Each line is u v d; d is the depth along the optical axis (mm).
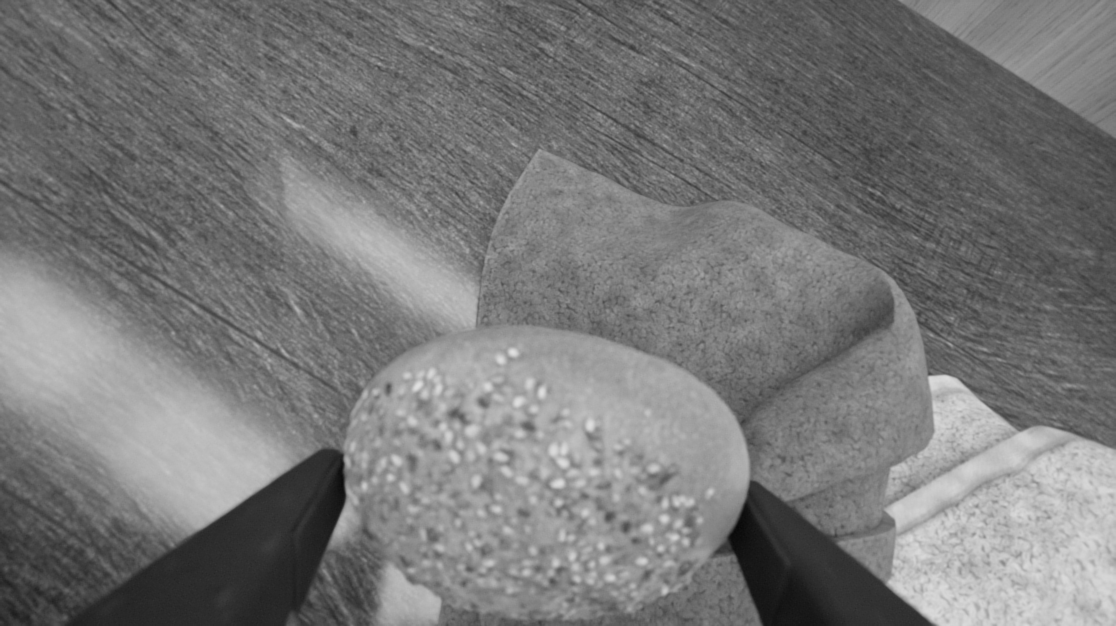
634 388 92
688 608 173
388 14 283
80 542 184
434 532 93
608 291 215
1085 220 316
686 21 317
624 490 90
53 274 212
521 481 87
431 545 95
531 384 90
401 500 95
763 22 328
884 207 294
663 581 101
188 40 258
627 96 291
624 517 91
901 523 205
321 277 229
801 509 189
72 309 209
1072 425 266
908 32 347
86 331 207
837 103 315
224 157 241
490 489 89
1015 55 527
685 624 172
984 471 208
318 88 261
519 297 224
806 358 212
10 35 244
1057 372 275
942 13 533
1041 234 306
